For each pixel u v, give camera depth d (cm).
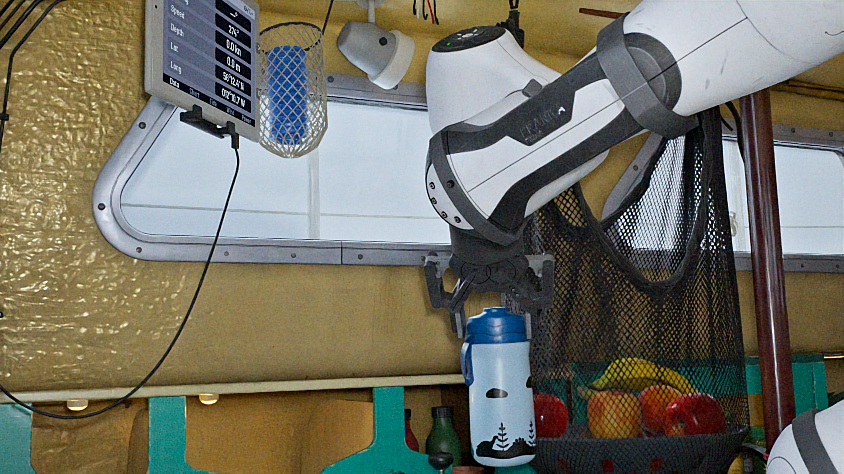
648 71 56.8
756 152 106.1
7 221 113.6
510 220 70.1
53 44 115.4
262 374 128.4
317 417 162.8
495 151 66.9
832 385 238.3
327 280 132.2
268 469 169.4
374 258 134.9
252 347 127.5
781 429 101.7
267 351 128.5
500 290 93.9
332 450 154.6
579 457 114.2
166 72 92.9
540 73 76.2
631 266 118.1
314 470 163.5
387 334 136.7
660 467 113.3
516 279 92.8
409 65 125.2
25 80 114.1
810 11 51.0
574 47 147.4
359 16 130.7
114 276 119.5
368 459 130.2
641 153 156.2
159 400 119.0
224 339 125.9
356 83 133.2
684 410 115.3
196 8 99.7
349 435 147.0
